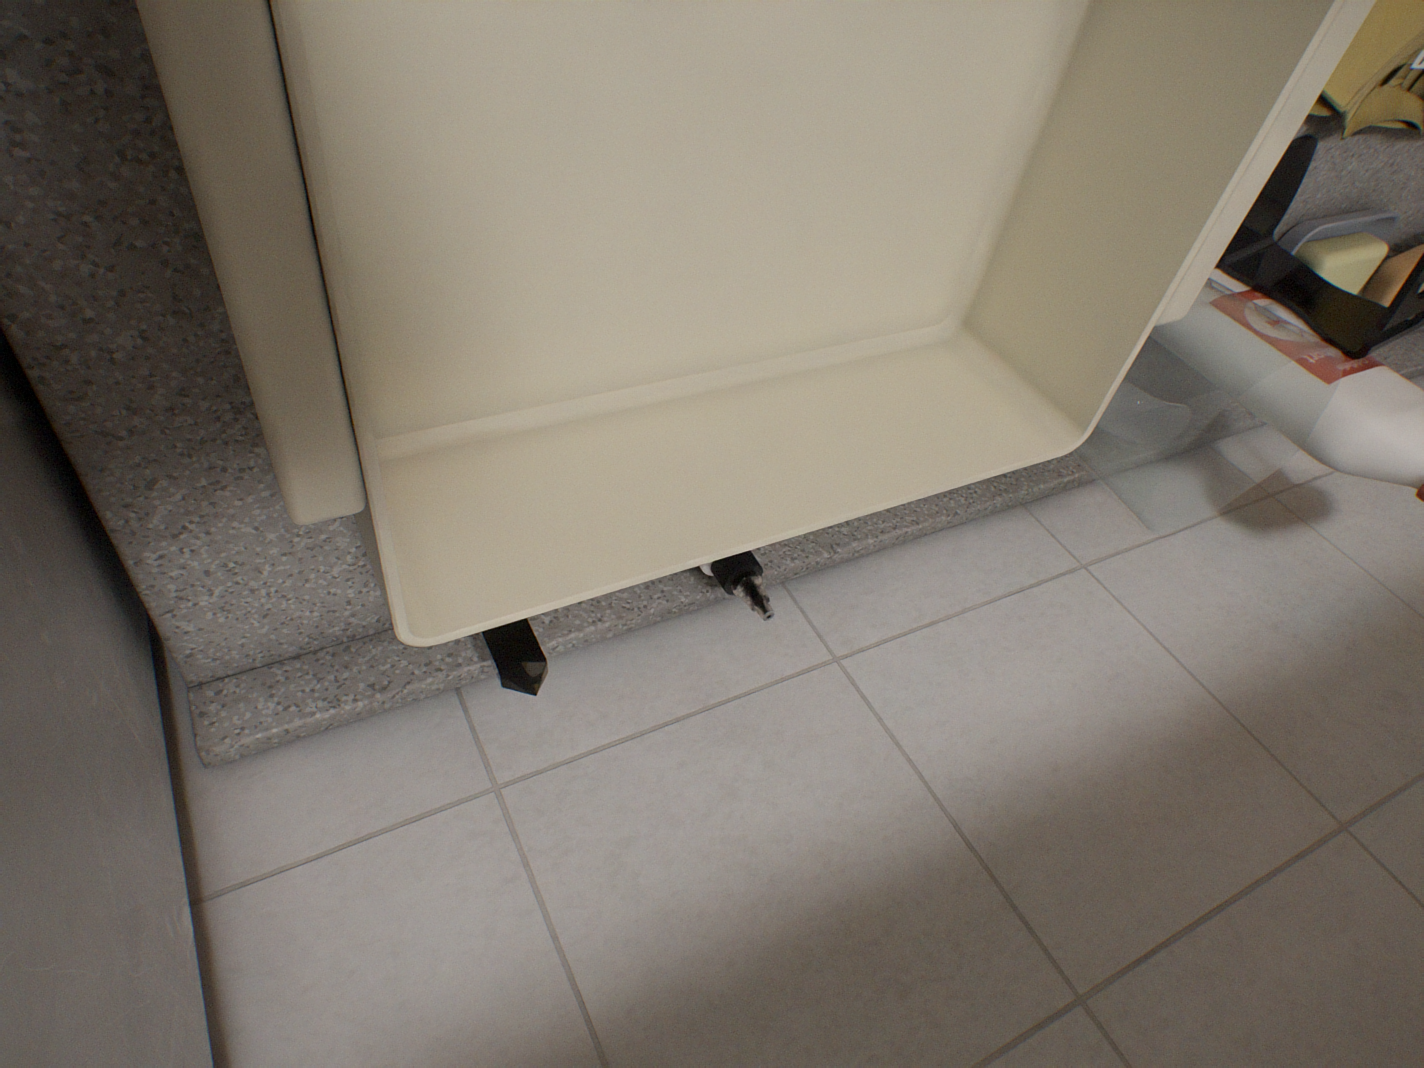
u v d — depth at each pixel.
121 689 0.335
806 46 0.307
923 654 0.519
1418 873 0.465
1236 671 0.544
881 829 0.440
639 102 0.293
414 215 0.284
